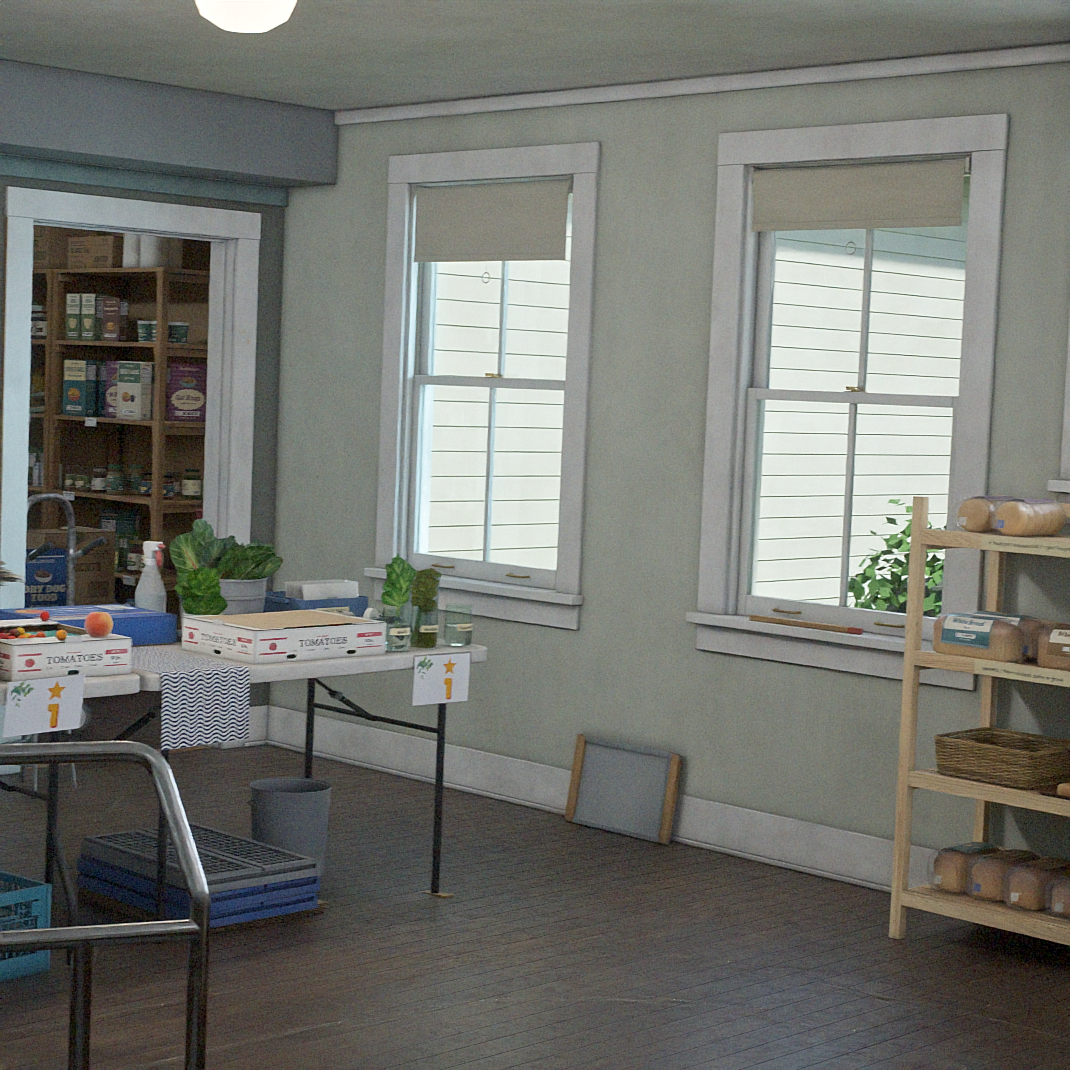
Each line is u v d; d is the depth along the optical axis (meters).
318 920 5.938
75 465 10.875
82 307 10.703
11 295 7.705
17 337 7.737
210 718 5.548
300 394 8.539
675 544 7.157
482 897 6.280
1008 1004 5.388
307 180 8.247
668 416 7.165
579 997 5.295
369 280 8.226
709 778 7.075
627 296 7.283
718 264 6.971
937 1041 5.053
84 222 7.896
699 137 7.041
